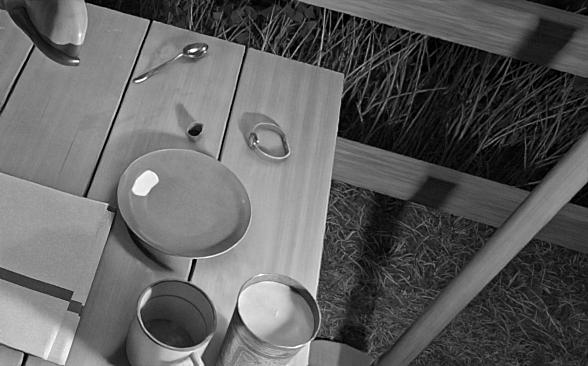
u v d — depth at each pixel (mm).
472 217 1572
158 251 947
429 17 1278
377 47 2178
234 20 2024
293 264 953
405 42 2028
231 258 950
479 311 1788
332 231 1889
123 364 854
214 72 1146
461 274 1121
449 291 1148
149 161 1013
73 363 849
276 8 2033
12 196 970
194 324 855
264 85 1139
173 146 1052
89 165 1020
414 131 1992
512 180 1921
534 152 1908
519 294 1818
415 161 1547
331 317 1763
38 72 1116
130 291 910
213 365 862
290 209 1004
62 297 887
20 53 1136
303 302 778
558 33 1231
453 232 1921
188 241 951
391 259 1856
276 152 1061
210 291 919
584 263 1905
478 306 1799
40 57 1135
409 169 1533
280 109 1112
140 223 958
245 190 992
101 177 1009
